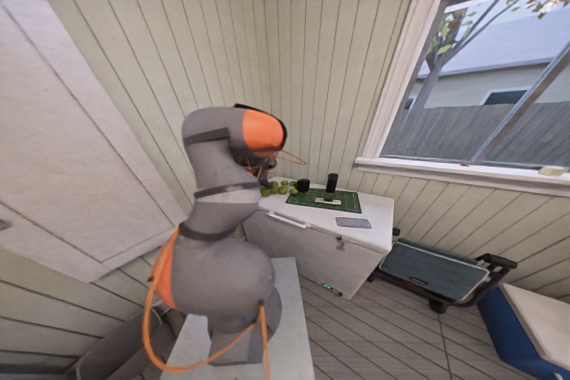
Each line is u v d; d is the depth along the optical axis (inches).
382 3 25.30
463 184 32.75
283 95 42.41
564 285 33.28
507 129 26.90
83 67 15.27
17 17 12.13
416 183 37.29
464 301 40.09
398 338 33.67
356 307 39.43
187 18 24.56
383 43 27.65
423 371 29.20
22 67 13.07
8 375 20.19
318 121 41.35
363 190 45.64
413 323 36.06
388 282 45.23
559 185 25.74
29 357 23.01
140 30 21.03
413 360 30.56
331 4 28.34
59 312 24.01
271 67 39.98
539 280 35.15
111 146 18.86
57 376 24.34
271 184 35.41
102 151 18.40
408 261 35.37
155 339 29.30
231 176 11.46
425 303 39.91
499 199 31.11
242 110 11.96
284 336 17.40
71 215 18.12
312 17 30.65
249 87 38.25
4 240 14.97
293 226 34.14
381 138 35.23
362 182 44.40
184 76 26.77
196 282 9.78
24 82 13.34
